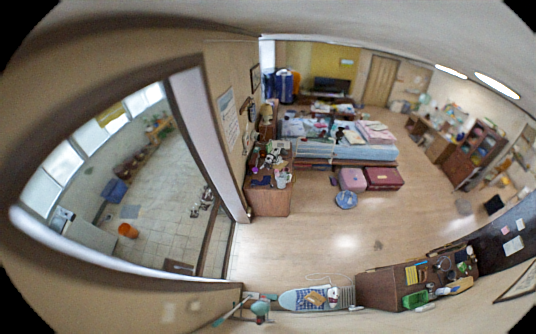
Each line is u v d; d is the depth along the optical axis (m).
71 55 0.099
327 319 0.846
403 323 0.440
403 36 0.553
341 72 4.288
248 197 1.803
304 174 2.786
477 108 1.920
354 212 2.237
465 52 0.327
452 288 0.595
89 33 0.098
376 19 0.362
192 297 0.559
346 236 1.968
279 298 1.253
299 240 1.948
